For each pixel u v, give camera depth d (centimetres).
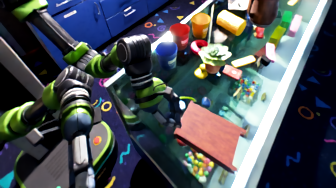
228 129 56.8
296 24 97.1
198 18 95.5
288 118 147.0
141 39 49.4
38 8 65.6
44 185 106.0
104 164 119.4
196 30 90.6
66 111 36.7
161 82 51.0
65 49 69.2
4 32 182.5
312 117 146.6
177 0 295.7
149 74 48.4
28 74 92.3
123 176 126.2
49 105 47.4
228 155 51.7
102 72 62.4
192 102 63.9
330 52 194.3
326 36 212.1
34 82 96.1
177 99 52.7
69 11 170.1
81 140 33.4
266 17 91.3
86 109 37.6
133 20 237.6
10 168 135.9
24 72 90.4
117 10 211.9
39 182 107.2
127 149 138.2
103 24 204.5
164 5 284.3
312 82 169.4
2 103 86.6
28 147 104.9
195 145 53.9
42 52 216.8
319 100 156.5
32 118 51.7
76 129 34.1
